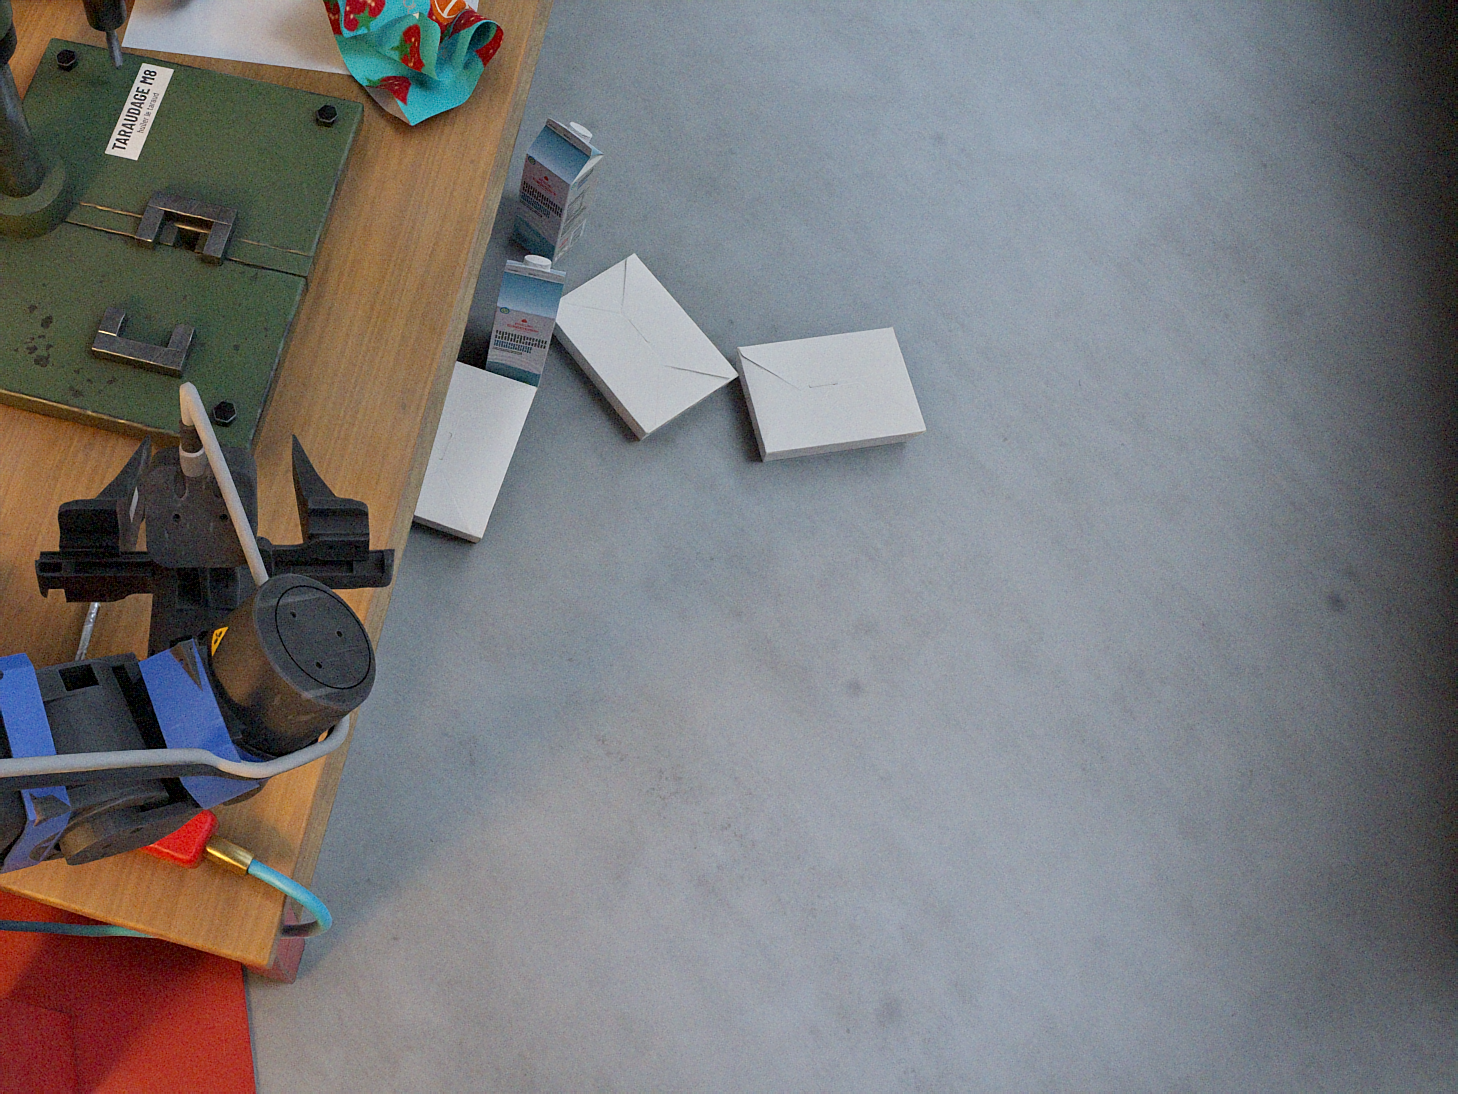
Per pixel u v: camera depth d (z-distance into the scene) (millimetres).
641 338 1864
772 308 1939
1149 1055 1554
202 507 621
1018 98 2083
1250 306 1944
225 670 585
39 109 951
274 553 701
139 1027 1568
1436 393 1890
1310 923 1608
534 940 1617
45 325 886
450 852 1657
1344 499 1826
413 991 1595
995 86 2091
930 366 1905
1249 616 1763
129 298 893
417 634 1761
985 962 1600
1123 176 2029
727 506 1826
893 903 1629
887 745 1703
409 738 1710
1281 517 1816
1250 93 2093
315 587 611
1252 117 2075
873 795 1679
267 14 1009
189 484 617
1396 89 2102
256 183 927
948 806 1673
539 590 1783
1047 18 2145
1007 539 1807
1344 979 1581
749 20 2136
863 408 1826
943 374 1900
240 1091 1541
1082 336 1923
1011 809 1670
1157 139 2056
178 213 905
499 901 1634
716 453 1855
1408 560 1791
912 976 1595
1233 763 1688
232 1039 1563
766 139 2049
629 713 1721
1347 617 1760
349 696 585
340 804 1679
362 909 1631
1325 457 1851
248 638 577
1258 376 1900
